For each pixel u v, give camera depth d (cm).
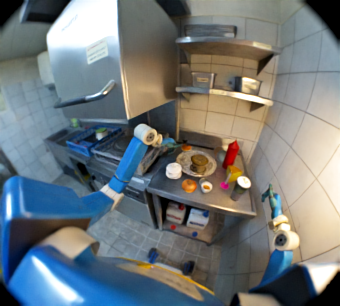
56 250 8.0
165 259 90.3
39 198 10.7
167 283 11.1
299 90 31.6
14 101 83.1
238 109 79.4
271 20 30.0
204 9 44.2
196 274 75.4
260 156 75.5
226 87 74.0
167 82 64.6
